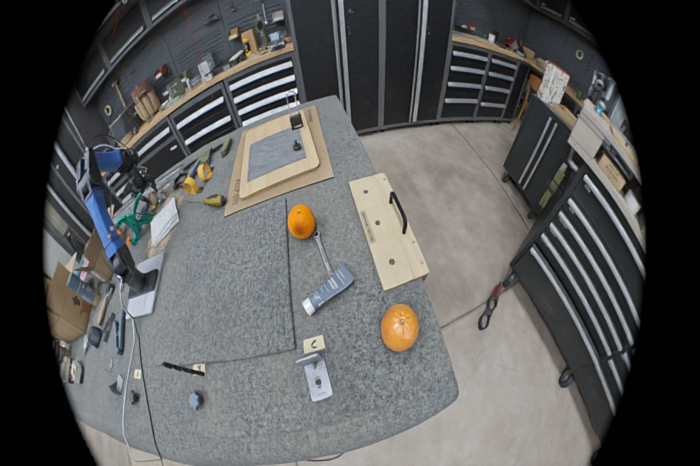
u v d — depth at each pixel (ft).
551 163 3.257
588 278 1.613
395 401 1.058
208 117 4.578
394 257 1.486
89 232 4.399
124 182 4.350
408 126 7.024
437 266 4.266
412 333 1.027
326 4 3.458
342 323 1.325
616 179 0.888
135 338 1.305
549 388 2.473
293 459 0.958
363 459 2.685
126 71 2.986
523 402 2.554
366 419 1.022
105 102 3.029
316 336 1.297
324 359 1.222
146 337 1.316
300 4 3.319
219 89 4.172
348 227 1.689
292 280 1.508
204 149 2.807
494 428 2.503
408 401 1.044
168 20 2.858
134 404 0.980
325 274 1.507
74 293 1.180
